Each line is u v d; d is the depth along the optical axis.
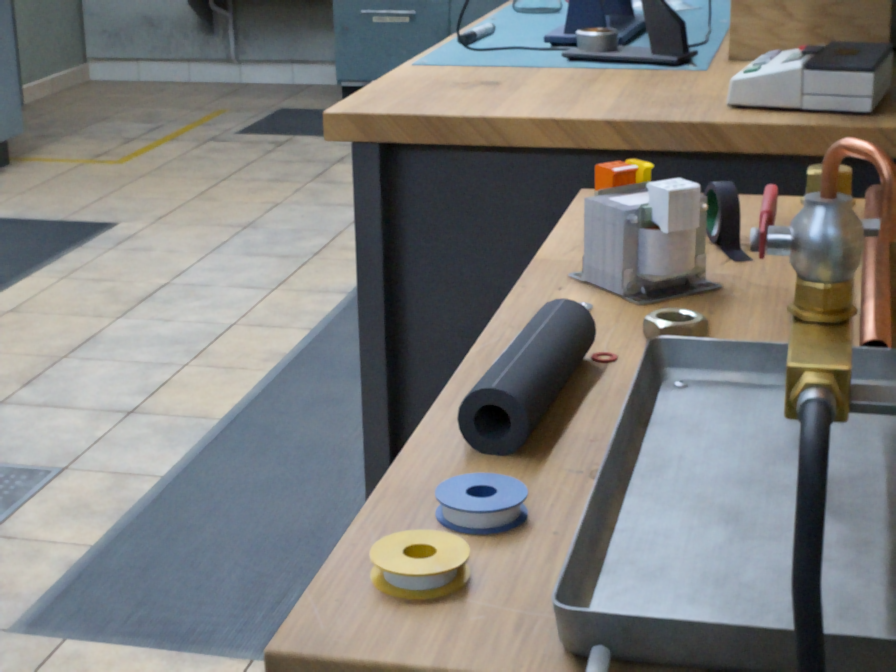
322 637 0.767
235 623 2.425
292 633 0.771
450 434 1.011
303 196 5.101
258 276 4.239
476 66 2.044
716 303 1.263
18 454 3.093
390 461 1.886
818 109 1.693
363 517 0.896
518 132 1.718
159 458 3.061
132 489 2.923
